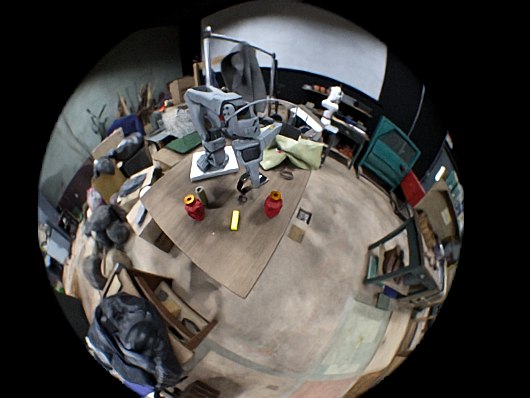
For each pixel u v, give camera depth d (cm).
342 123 135.9
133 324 17.1
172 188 33.9
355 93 100.9
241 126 18.0
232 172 37.0
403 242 98.9
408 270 30.6
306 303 80.2
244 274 21.8
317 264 99.5
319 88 139.7
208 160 34.3
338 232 117.3
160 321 27.0
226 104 15.7
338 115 146.4
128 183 93.2
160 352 14.8
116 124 109.4
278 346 58.6
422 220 28.1
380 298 62.1
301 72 128.1
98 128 84.1
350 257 100.3
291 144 41.0
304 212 136.9
